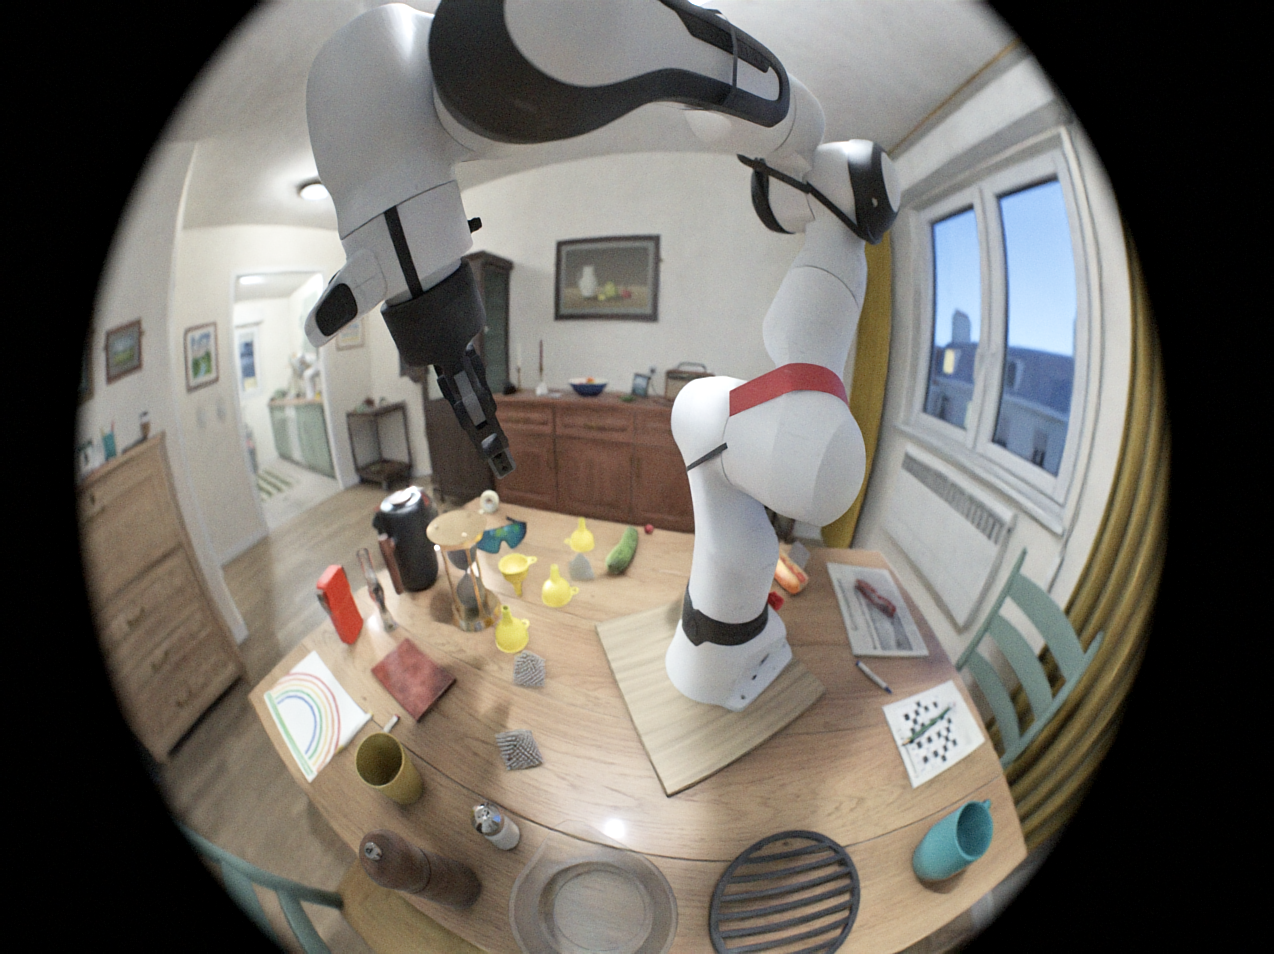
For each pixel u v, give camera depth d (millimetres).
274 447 3111
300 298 2804
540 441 1945
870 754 249
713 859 185
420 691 346
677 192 1707
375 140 79
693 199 1700
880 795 188
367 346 2625
